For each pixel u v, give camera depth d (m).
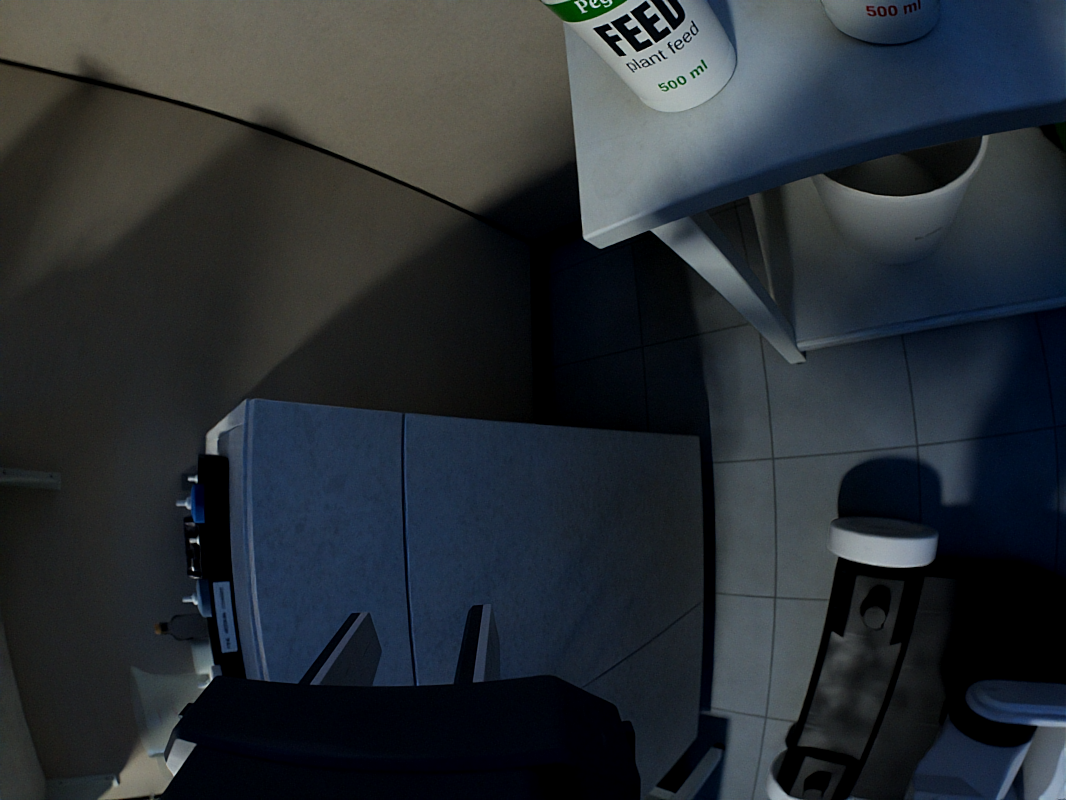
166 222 0.529
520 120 0.758
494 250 1.151
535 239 1.256
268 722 0.066
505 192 1.010
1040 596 0.319
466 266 1.066
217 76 0.495
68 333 0.399
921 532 0.500
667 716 0.646
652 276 1.048
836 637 0.527
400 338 0.897
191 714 0.062
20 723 0.202
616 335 1.109
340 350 0.787
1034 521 0.429
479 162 0.886
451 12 0.490
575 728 0.071
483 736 0.067
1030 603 0.329
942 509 0.566
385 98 0.660
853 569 0.539
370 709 0.074
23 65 0.245
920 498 0.599
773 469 0.809
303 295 0.735
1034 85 0.083
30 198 0.318
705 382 0.932
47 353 0.369
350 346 0.804
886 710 0.447
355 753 0.061
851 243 0.561
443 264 1.009
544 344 1.245
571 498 0.510
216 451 0.416
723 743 0.770
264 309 0.674
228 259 0.622
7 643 0.239
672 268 1.010
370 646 0.136
